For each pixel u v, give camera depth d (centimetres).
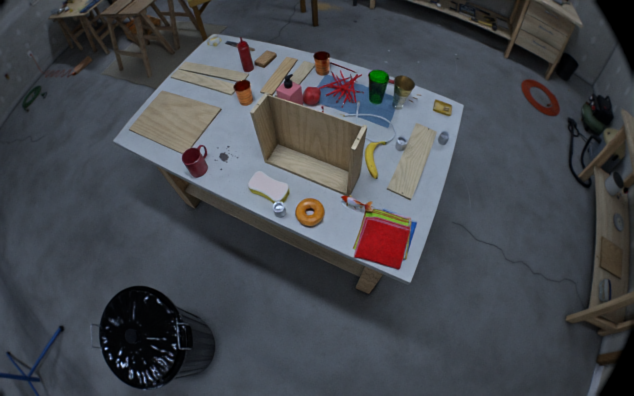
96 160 240.7
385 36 282.3
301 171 121.1
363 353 162.1
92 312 180.4
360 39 281.0
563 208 186.8
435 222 193.3
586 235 174.1
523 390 135.3
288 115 107.5
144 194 219.7
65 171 240.1
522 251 177.3
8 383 147.5
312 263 188.4
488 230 187.0
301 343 167.6
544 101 236.6
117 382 157.9
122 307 124.6
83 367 161.5
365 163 122.9
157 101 148.2
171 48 290.0
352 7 311.8
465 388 144.2
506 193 197.5
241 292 183.4
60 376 156.8
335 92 140.9
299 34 290.5
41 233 212.4
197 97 147.5
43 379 154.1
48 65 342.9
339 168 120.5
